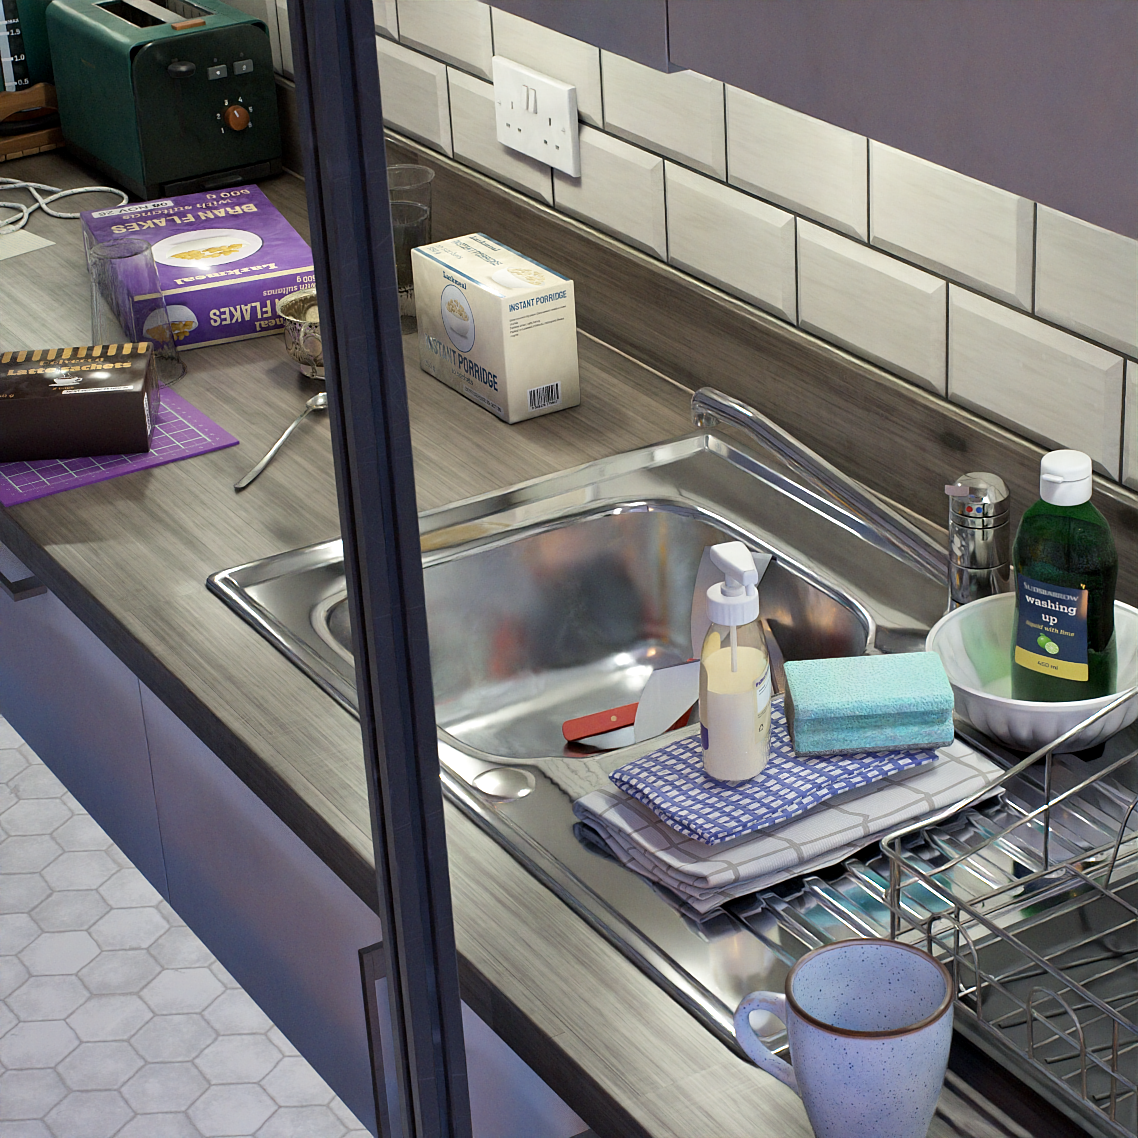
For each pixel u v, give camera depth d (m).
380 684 1.337
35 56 3.229
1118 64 1.261
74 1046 1.727
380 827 1.393
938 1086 1.422
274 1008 2.083
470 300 2.395
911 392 2.148
